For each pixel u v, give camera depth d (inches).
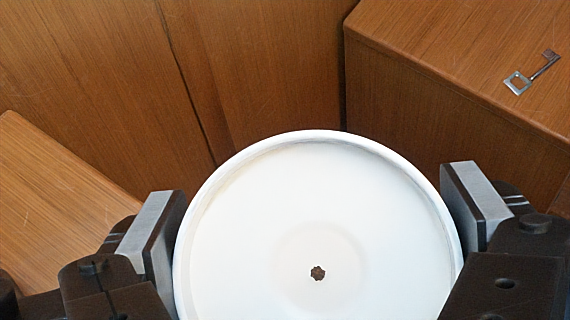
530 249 4.26
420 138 38.75
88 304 3.78
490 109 32.24
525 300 3.31
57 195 14.56
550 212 48.09
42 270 13.84
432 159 39.73
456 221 5.68
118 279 4.53
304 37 33.29
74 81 21.36
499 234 4.52
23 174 14.86
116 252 5.06
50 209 14.43
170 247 5.63
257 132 34.42
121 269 4.67
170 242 5.65
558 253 4.16
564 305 3.88
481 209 5.05
